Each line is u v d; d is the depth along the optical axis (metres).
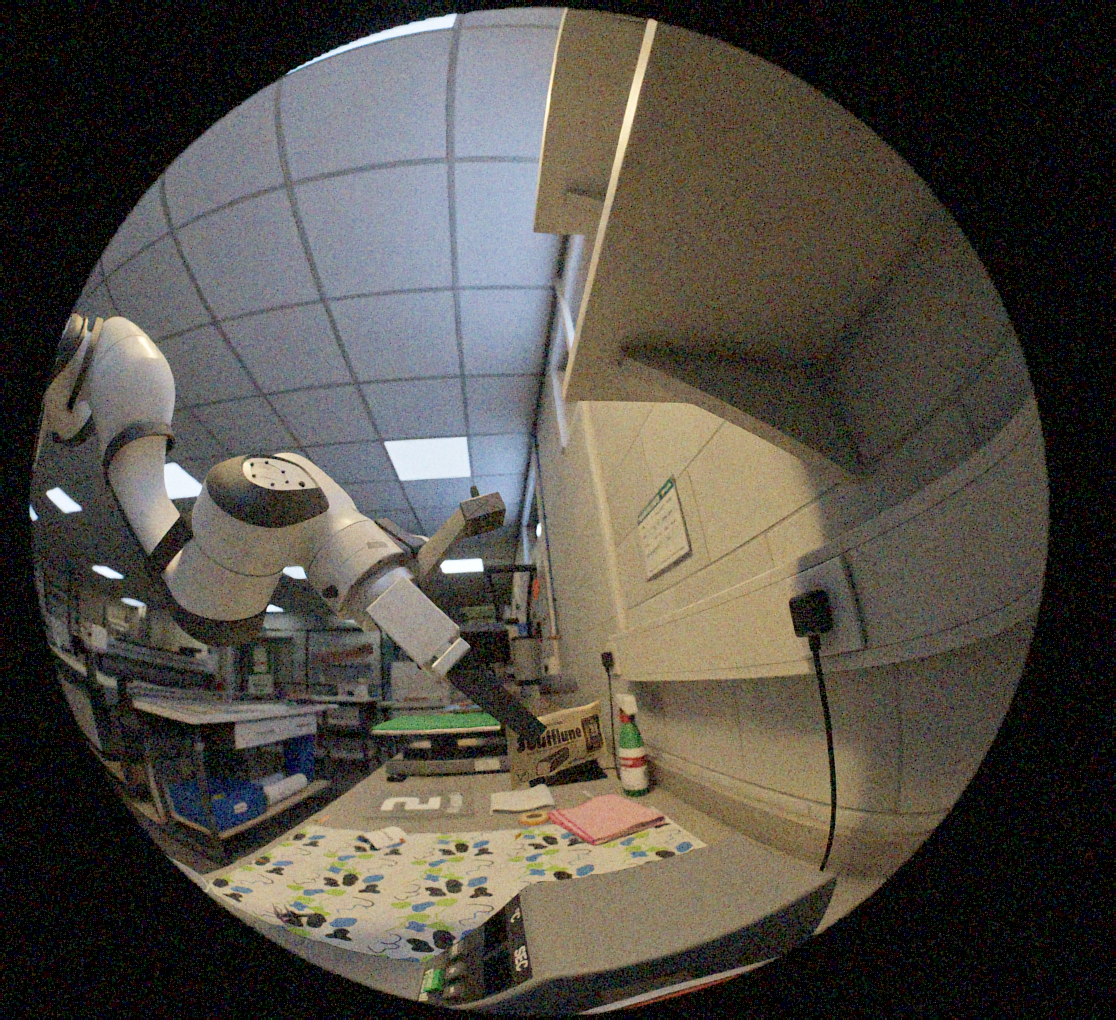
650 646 0.759
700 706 0.652
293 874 0.345
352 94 0.703
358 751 4.101
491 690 0.301
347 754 3.905
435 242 1.370
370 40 0.429
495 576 6.461
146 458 0.285
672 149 0.168
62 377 0.185
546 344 1.986
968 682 0.176
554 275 1.592
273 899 0.249
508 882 0.407
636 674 0.838
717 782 0.569
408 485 3.277
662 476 0.800
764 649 0.410
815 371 0.357
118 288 0.951
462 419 2.526
